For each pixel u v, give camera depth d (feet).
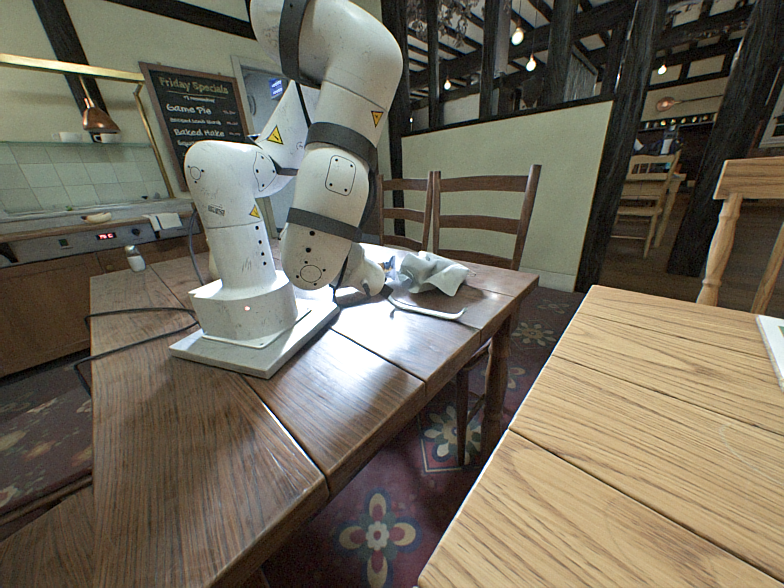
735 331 1.283
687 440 0.817
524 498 0.705
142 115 6.774
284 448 0.883
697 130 22.013
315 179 0.911
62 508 1.633
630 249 9.935
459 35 9.690
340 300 1.896
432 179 3.819
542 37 14.466
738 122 6.195
